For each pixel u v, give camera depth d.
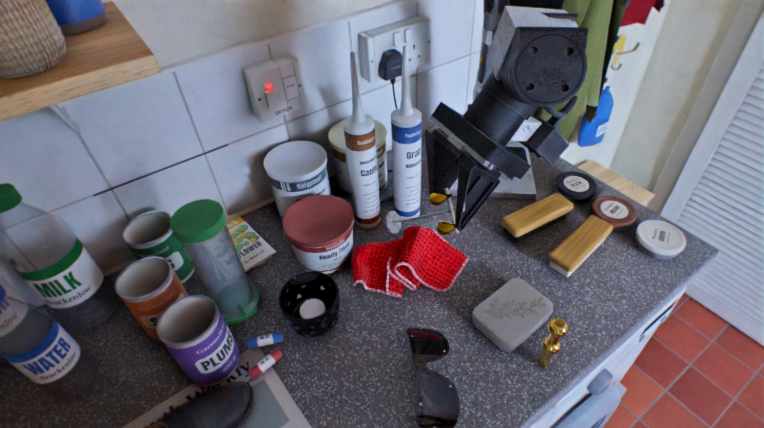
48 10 0.408
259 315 0.692
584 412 0.795
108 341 0.667
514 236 0.778
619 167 1.815
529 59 0.361
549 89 0.365
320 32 0.754
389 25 0.816
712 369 1.531
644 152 1.695
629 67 1.479
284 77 0.723
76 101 0.598
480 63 0.744
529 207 0.795
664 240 0.744
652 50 1.510
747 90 1.292
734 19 1.266
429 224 0.824
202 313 0.613
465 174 0.448
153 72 0.439
